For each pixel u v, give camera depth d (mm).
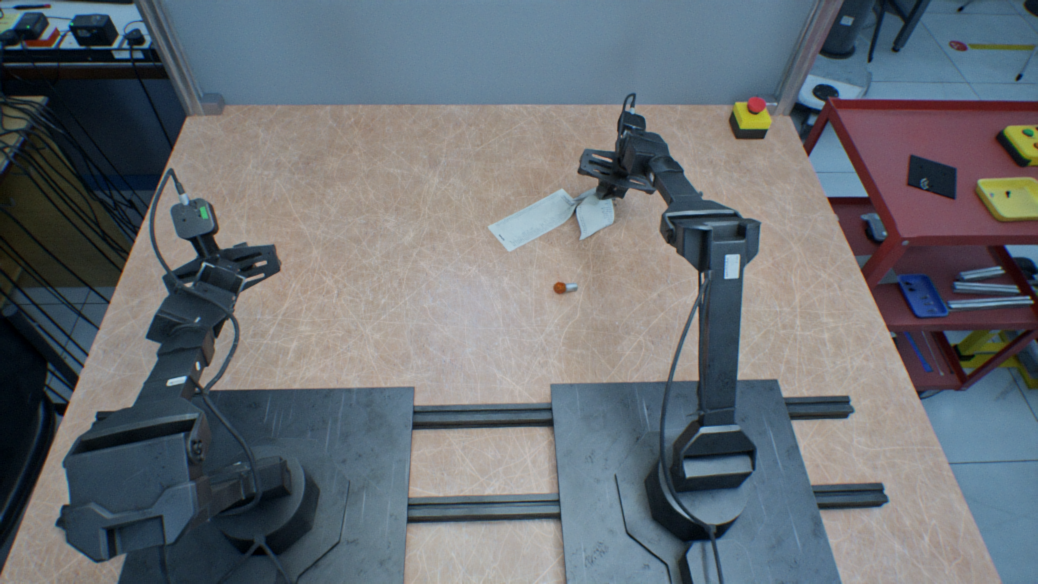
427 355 1090
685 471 801
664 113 1502
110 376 1047
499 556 898
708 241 736
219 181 1323
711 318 757
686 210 820
